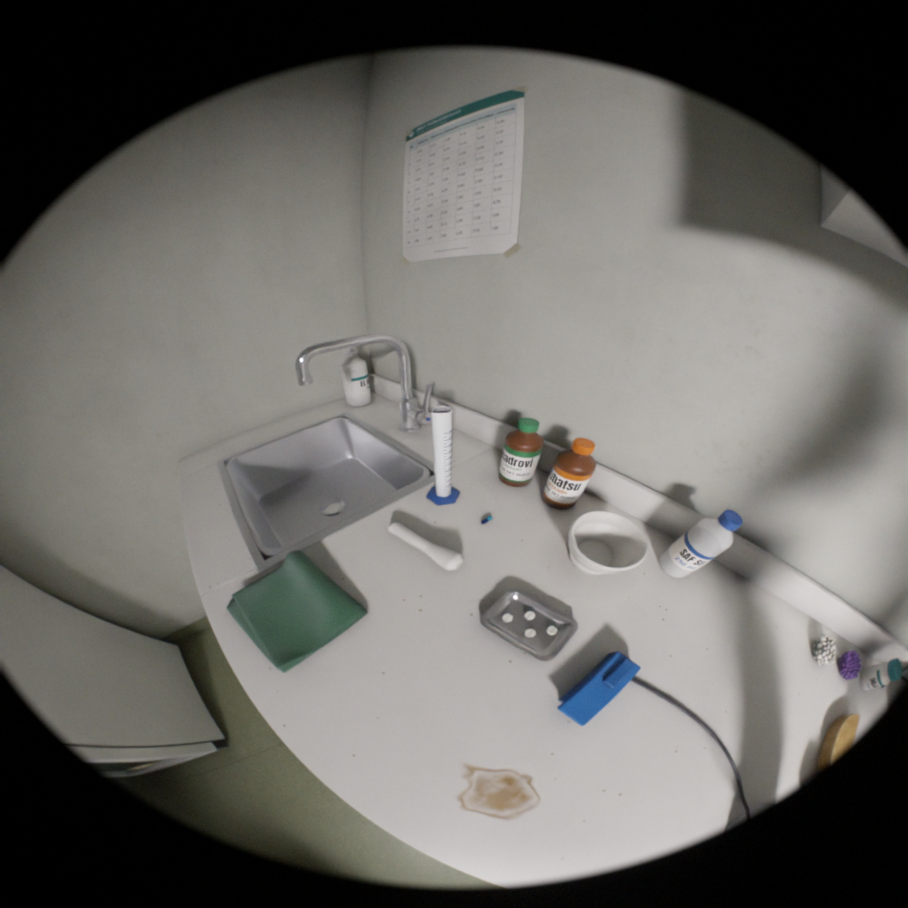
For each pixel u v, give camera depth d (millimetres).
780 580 243
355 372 663
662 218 163
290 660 207
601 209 198
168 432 476
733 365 225
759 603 251
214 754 306
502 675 226
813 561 209
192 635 756
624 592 308
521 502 453
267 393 629
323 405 756
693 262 182
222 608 257
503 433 544
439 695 206
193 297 348
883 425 94
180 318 358
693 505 356
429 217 353
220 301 399
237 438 605
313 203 350
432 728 172
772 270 121
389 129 196
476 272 389
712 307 203
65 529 295
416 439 605
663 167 102
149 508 505
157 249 213
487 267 370
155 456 473
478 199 277
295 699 180
